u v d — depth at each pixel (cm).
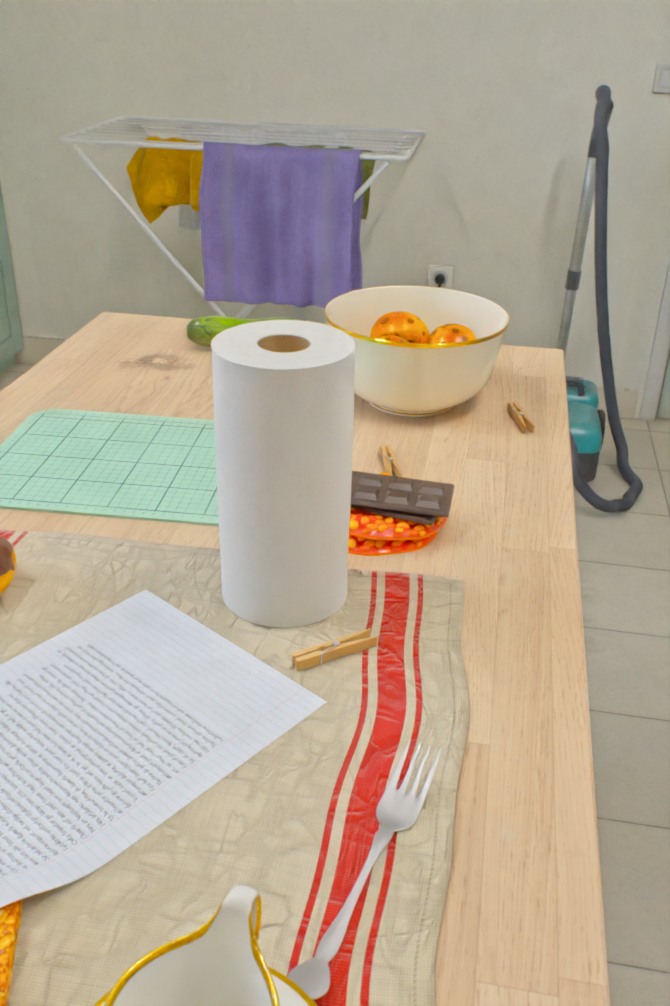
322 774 65.5
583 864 59.5
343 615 81.7
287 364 69.5
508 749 68.1
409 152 262.5
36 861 58.1
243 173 265.4
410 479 95.6
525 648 78.4
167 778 64.8
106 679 73.6
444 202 313.9
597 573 249.1
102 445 108.9
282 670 75.1
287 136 294.5
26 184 337.1
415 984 52.0
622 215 305.8
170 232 335.8
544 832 61.6
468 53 291.7
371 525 90.1
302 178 262.5
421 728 69.6
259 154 262.1
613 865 167.5
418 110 302.0
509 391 126.4
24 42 314.1
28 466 104.0
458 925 55.5
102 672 74.3
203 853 59.5
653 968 150.3
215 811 62.4
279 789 64.2
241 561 77.9
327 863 59.0
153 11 302.4
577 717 71.2
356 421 116.9
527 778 65.7
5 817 61.5
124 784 64.2
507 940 54.7
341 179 261.5
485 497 100.7
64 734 68.3
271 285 280.0
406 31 291.9
